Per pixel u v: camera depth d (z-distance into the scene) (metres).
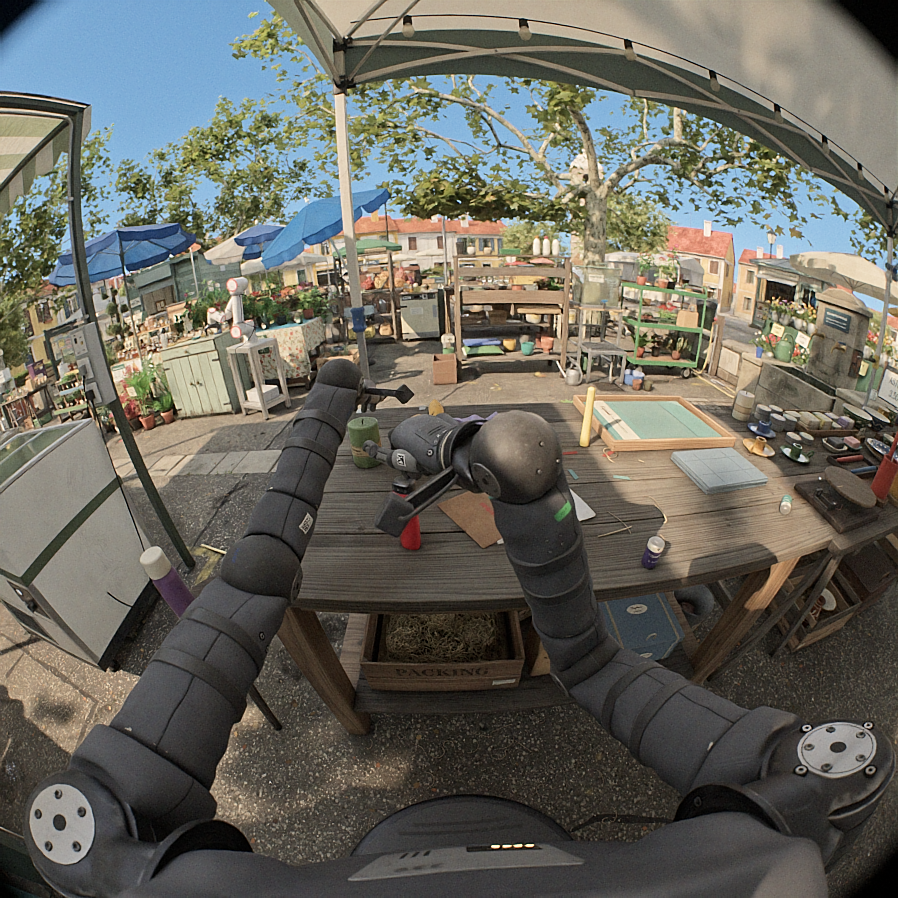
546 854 0.122
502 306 6.193
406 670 0.785
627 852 0.100
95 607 0.942
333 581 0.521
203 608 0.259
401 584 0.513
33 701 0.691
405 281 7.300
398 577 0.525
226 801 0.663
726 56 0.424
